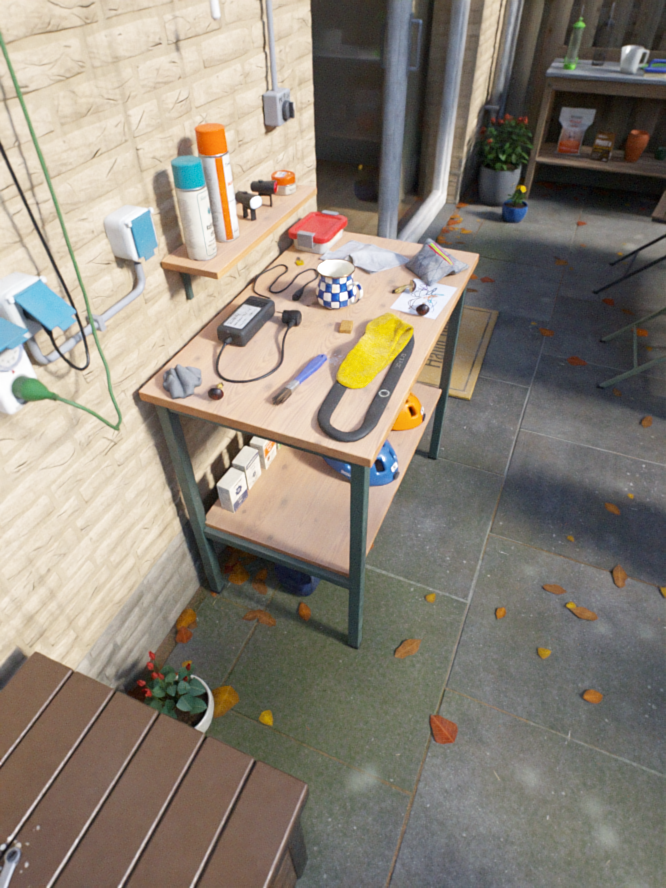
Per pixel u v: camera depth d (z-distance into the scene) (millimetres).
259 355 1370
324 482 1745
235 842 894
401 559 1968
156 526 1549
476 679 1668
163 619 1731
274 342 1408
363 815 1429
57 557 1220
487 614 1815
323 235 1695
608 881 1326
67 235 948
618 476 2224
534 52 3971
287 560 1566
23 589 1153
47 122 920
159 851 887
